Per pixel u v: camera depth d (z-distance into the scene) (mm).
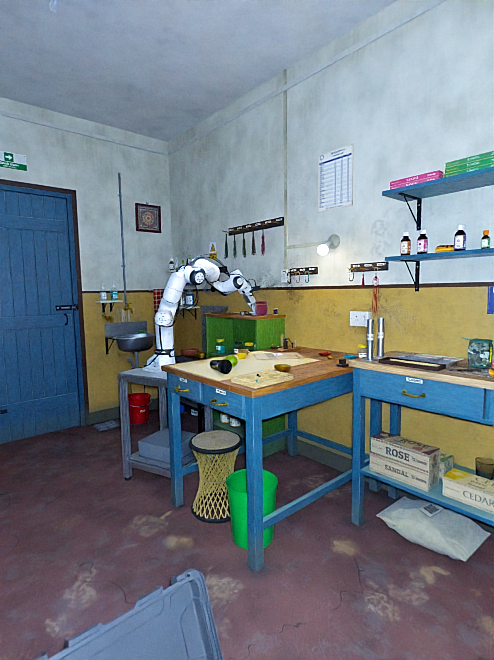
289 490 2280
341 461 2498
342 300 2393
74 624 1382
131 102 3005
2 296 2990
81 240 3334
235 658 1244
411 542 1795
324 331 2519
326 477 2429
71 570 1652
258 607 1443
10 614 1430
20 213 3033
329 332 2489
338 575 1597
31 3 1964
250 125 2897
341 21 2136
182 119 3318
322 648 1273
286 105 2608
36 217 3108
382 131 2108
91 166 3348
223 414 3094
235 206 3104
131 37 2240
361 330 2307
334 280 2427
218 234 3306
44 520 2021
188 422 3495
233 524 1793
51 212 3178
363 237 2248
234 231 3111
